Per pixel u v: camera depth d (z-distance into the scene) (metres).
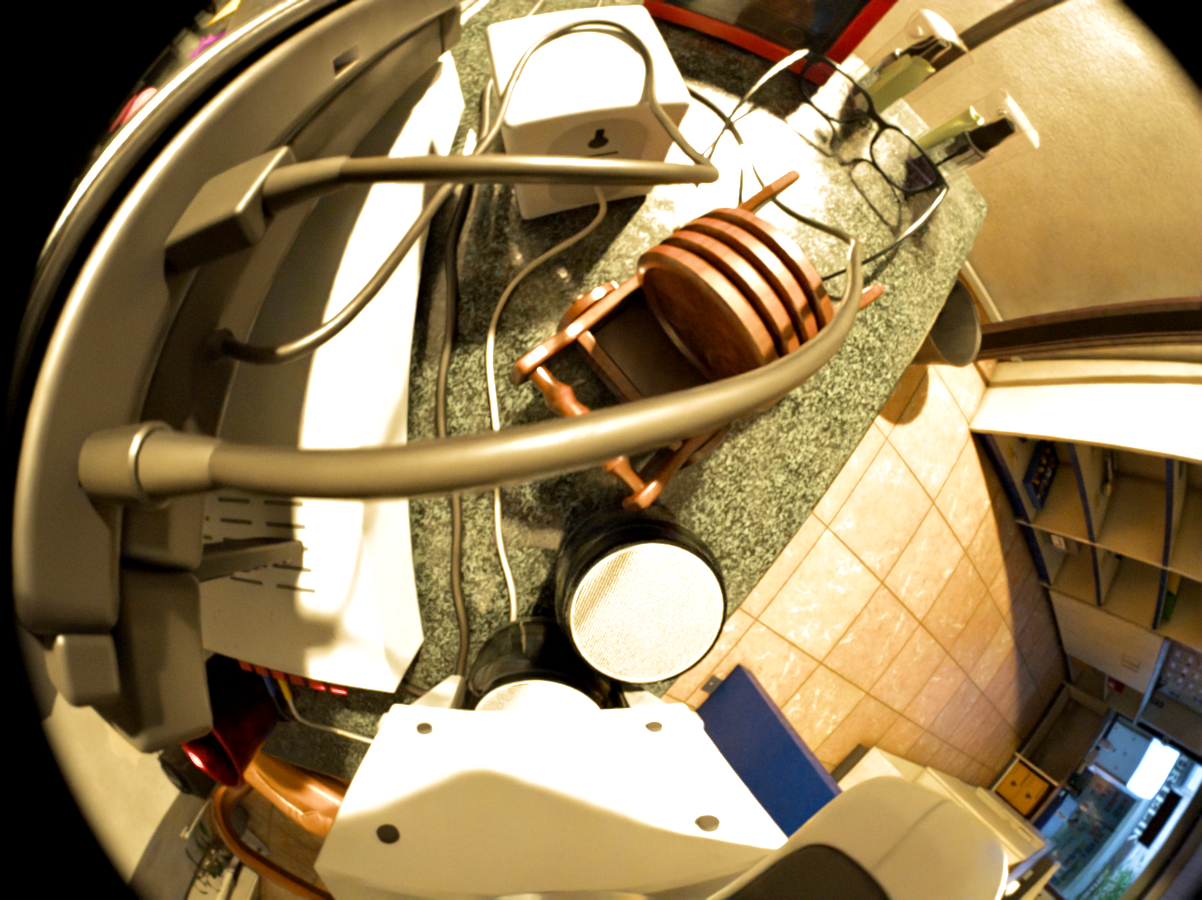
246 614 0.127
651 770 0.106
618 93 0.109
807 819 0.616
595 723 0.130
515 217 0.187
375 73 0.057
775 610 1.132
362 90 0.056
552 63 0.099
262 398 0.117
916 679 1.381
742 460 0.243
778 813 0.676
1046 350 0.856
